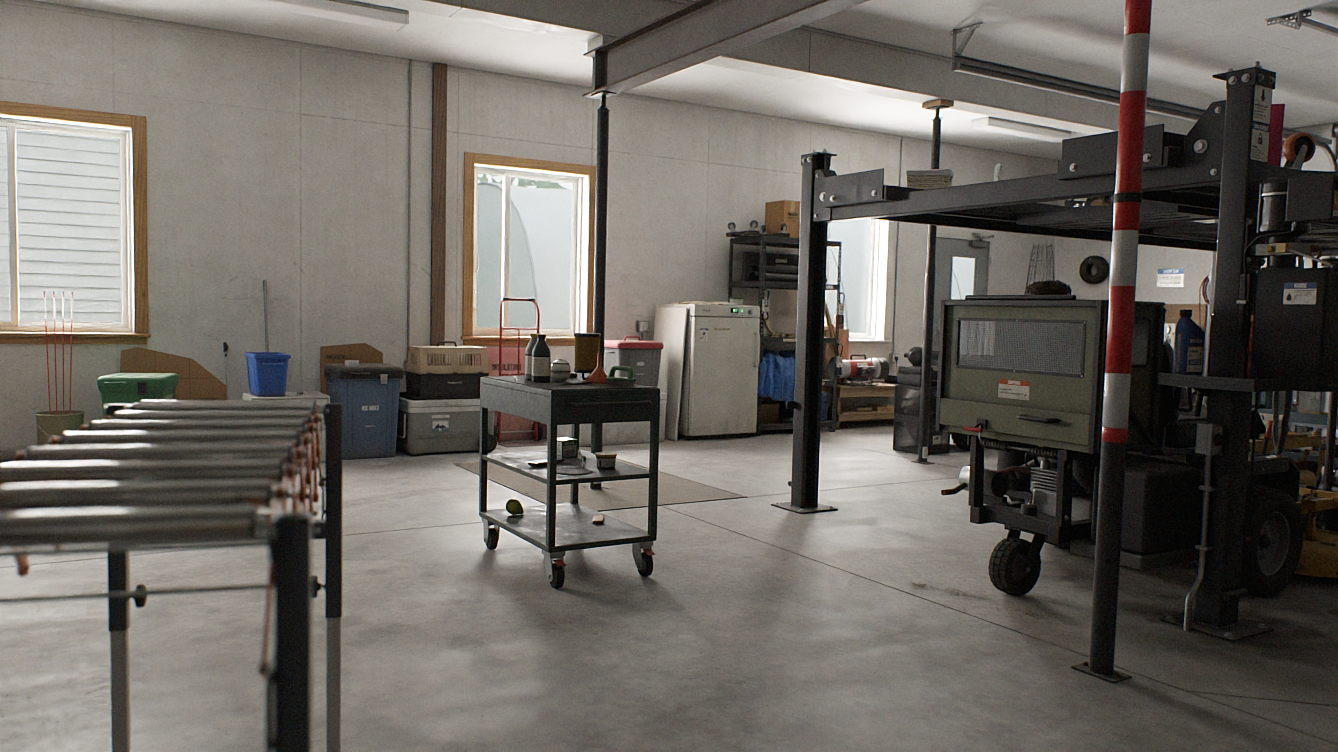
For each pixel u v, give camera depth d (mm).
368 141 7600
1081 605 3872
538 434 8242
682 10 5085
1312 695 2983
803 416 5599
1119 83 7933
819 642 3357
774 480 6621
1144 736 2657
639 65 5583
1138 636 3506
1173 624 3652
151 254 6888
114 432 1569
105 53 6660
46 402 6627
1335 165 9166
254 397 6650
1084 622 3654
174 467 1290
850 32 6695
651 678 2990
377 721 2632
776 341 9061
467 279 8071
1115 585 3078
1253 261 3512
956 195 4636
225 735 2525
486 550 4517
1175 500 3637
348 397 6999
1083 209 5022
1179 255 10543
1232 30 6437
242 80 7110
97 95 6654
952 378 4199
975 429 3986
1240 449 3573
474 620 3502
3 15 6354
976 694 2926
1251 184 3488
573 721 2663
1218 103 3569
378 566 4195
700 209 9213
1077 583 4197
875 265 10552
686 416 8544
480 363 8157
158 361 6939
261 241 7253
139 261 6837
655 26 5382
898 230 10502
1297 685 3064
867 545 4801
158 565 4125
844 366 9633
